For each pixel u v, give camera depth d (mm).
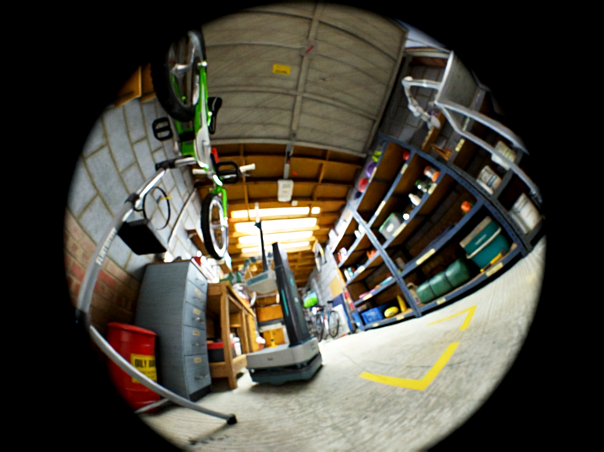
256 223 1544
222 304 991
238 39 379
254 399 456
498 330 140
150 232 337
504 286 275
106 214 321
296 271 5061
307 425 222
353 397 330
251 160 1752
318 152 1926
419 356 398
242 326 1477
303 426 219
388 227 1607
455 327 406
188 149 348
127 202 262
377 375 431
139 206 619
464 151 577
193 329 640
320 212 3060
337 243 2554
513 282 215
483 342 167
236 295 1343
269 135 1288
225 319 922
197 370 501
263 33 387
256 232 2824
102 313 213
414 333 720
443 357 274
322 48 602
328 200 2659
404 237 1495
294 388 563
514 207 267
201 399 386
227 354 759
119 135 267
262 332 6340
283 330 6158
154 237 359
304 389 525
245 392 556
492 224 482
